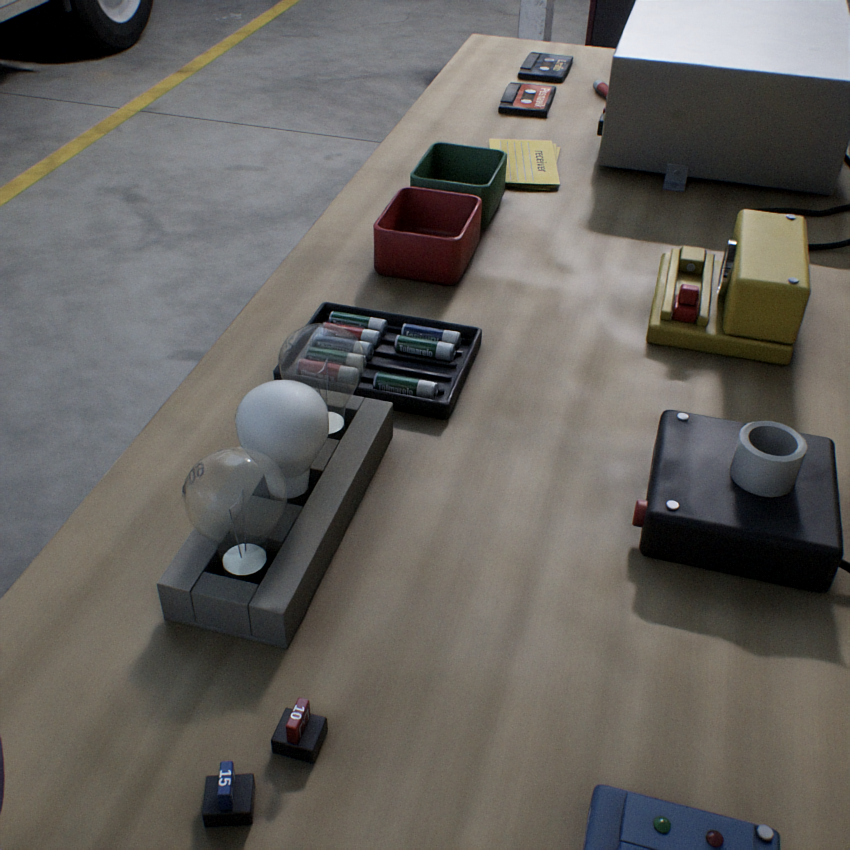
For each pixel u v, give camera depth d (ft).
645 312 2.870
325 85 12.983
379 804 1.610
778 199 3.511
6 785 1.622
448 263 2.904
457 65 4.624
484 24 15.376
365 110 12.282
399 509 2.175
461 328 2.694
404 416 2.446
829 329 2.816
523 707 1.766
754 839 1.506
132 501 2.177
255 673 1.813
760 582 2.023
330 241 3.181
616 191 3.536
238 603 1.813
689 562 2.035
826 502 2.029
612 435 2.403
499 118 4.088
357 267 3.048
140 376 7.611
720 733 1.732
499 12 15.934
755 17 3.814
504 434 2.397
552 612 1.946
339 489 2.068
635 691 1.799
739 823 1.485
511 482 2.256
